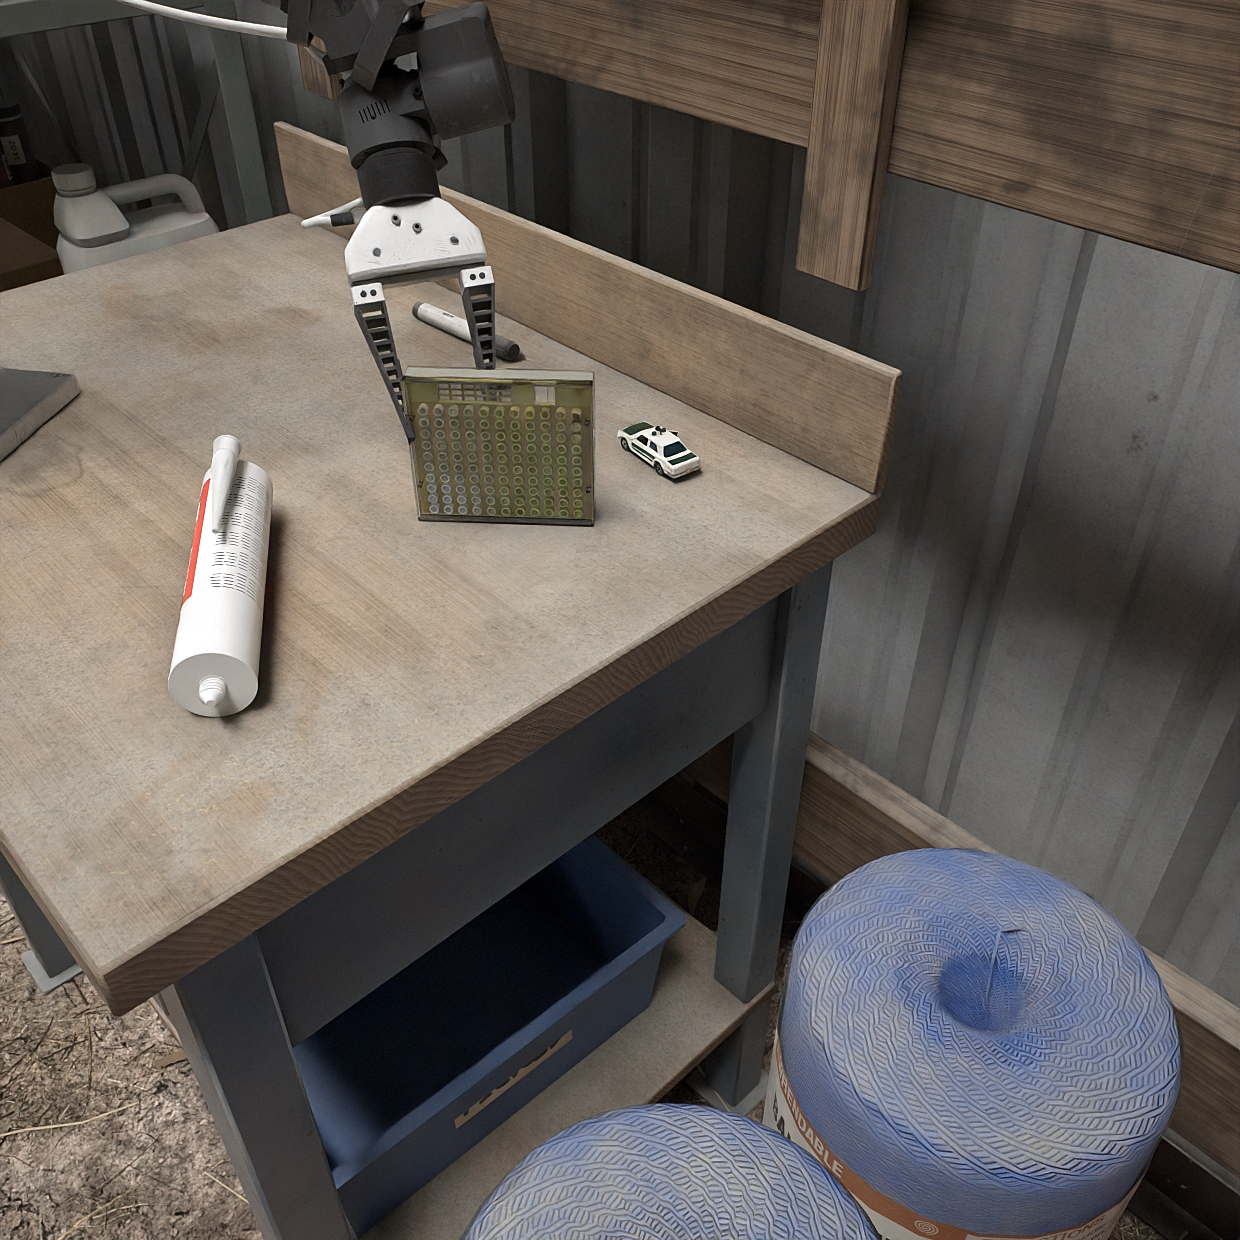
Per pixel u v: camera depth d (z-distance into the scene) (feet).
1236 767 3.416
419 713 2.272
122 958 1.838
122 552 2.694
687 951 4.322
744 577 2.633
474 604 2.543
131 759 2.173
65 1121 4.555
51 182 5.673
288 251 4.139
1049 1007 2.432
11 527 2.774
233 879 1.955
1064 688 3.677
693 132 3.806
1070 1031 2.388
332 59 2.481
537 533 2.758
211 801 2.092
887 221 3.430
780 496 2.886
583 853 4.124
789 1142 2.220
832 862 3.865
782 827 3.641
